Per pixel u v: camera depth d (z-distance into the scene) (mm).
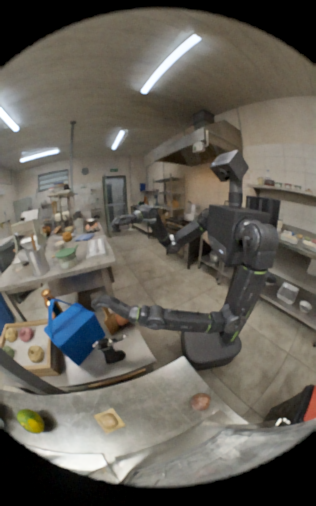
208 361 645
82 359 385
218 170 441
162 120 1944
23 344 310
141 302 1562
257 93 646
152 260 2621
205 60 376
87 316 459
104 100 1092
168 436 71
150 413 123
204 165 2269
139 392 169
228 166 377
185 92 1045
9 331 308
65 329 377
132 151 3817
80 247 867
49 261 656
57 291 602
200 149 1243
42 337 394
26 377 107
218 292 1649
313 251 661
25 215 802
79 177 3670
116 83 778
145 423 100
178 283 1906
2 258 987
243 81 536
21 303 1226
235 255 447
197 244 2213
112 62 395
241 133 1347
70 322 414
